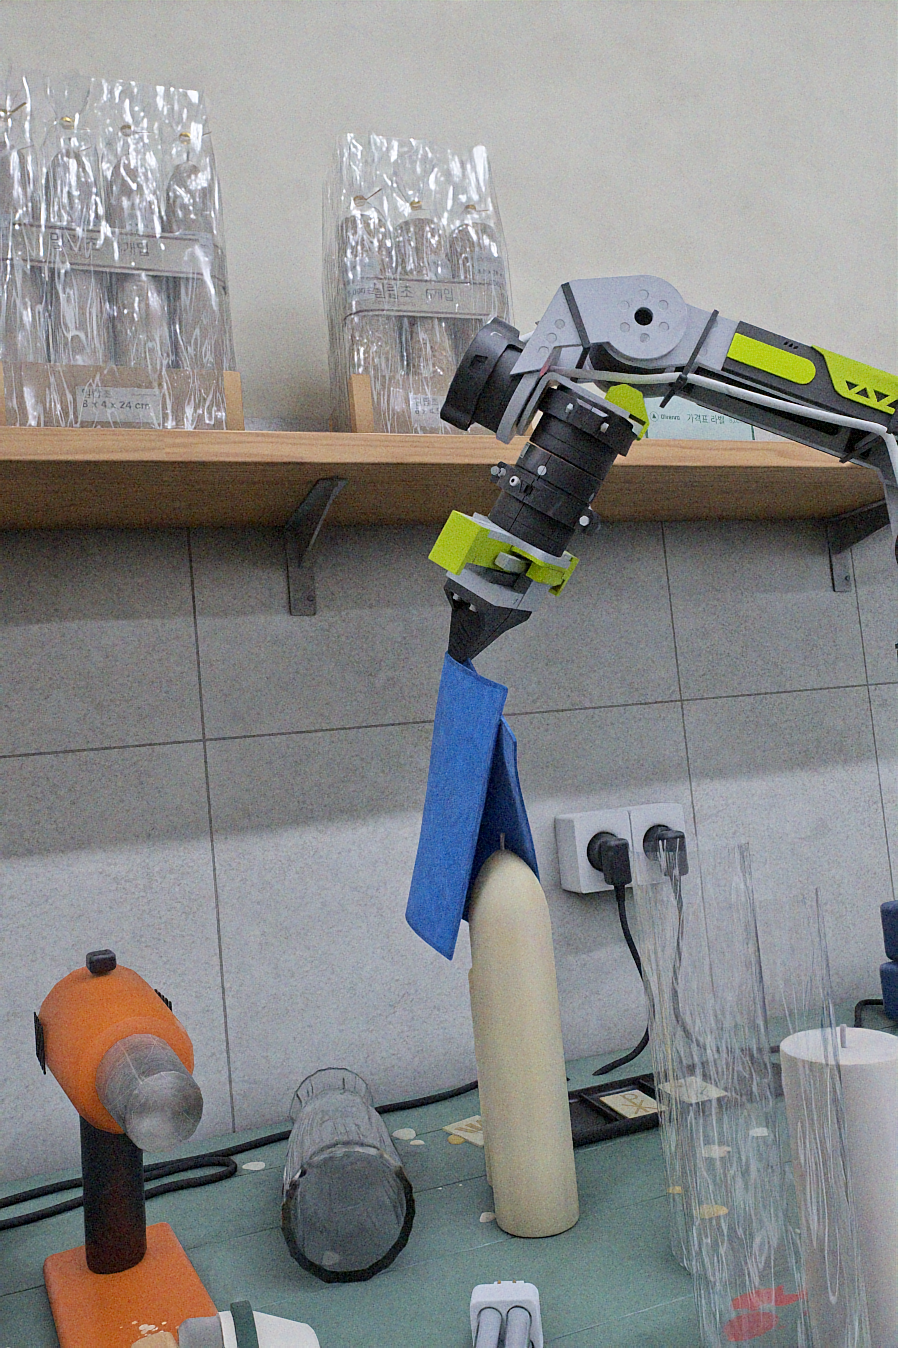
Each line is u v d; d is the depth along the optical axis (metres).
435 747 0.686
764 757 1.101
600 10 1.131
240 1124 0.882
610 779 1.036
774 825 1.096
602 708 1.041
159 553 0.908
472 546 0.588
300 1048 0.906
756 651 1.111
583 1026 0.999
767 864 1.088
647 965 1.029
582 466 0.633
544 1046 0.641
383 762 0.957
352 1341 0.538
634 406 0.627
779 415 0.685
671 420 0.901
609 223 1.107
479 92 1.069
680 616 1.083
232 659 0.920
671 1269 0.579
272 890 0.911
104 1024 0.523
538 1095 0.636
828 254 1.206
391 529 0.983
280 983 0.906
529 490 0.640
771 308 1.170
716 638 1.095
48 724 0.863
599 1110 0.820
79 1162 0.837
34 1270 0.650
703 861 1.062
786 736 1.113
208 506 0.850
